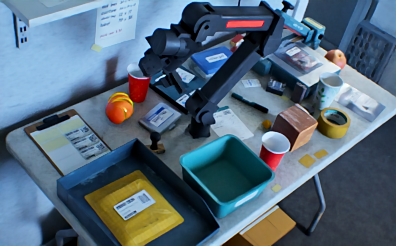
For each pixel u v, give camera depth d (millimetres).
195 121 1488
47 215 1850
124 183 1332
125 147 1377
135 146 1411
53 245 1977
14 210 1698
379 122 1738
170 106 1607
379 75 3025
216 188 1394
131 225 1240
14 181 1611
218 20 1225
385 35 2848
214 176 1424
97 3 1087
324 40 3356
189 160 1368
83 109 1531
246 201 1354
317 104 1713
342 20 3211
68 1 1061
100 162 1334
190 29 1243
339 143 1616
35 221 1820
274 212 2270
